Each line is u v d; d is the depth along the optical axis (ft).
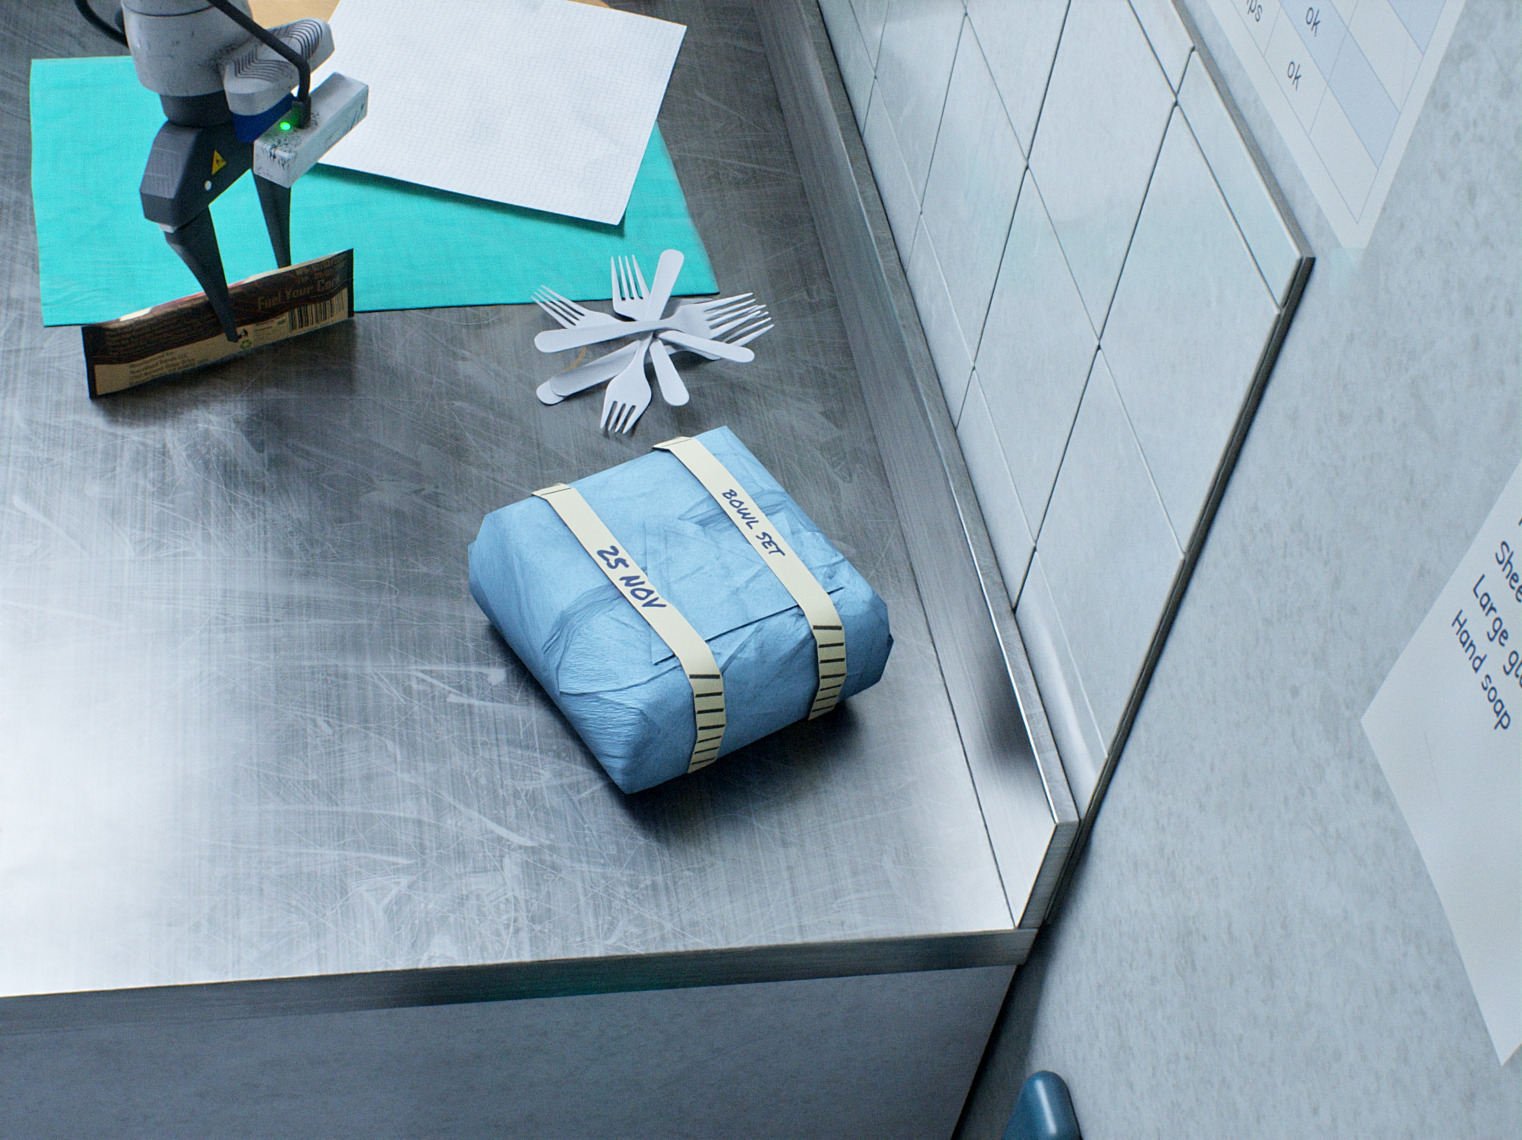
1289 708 3.139
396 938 3.948
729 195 5.554
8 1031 3.845
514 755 4.262
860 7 5.220
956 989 4.307
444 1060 4.201
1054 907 4.105
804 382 5.105
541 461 4.822
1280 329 3.107
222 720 4.233
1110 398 3.718
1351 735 2.958
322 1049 4.106
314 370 4.931
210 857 4.017
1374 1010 2.917
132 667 4.295
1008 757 4.136
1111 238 3.693
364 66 5.701
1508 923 2.564
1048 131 3.978
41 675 4.254
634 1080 4.365
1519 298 2.526
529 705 4.351
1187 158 3.372
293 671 4.337
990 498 4.366
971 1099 4.691
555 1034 4.196
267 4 5.852
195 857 4.013
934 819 4.280
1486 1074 2.646
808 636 4.181
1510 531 2.549
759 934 4.049
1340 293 2.935
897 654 4.563
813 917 4.089
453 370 4.987
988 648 4.235
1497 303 2.572
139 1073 4.067
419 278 5.181
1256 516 3.228
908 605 4.661
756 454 4.920
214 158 4.521
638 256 5.335
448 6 5.947
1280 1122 3.209
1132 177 3.594
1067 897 4.069
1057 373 3.970
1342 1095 3.014
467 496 4.722
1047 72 3.971
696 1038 4.287
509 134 5.589
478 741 4.274
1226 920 3.374
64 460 4.649
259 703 4.272
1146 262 3.544
